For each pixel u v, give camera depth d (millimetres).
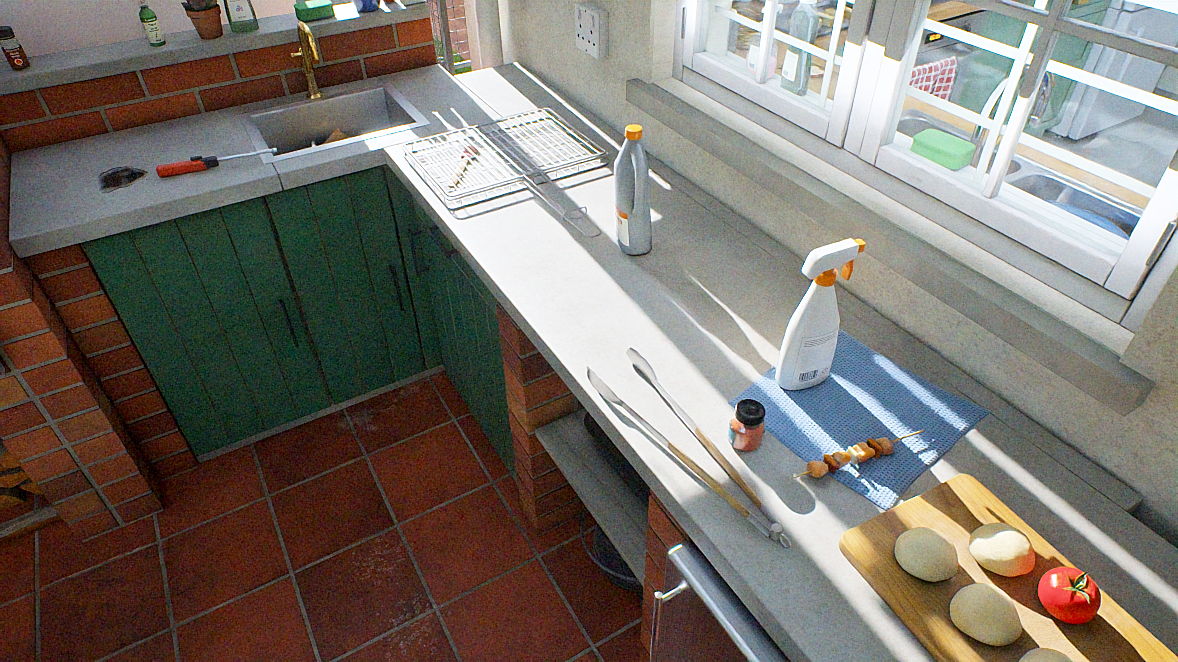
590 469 1717
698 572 1085
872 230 1330
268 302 2096
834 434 1188
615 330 1394
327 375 2340
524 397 1735
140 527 2137
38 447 1874
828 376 1291
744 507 1058
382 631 1887
